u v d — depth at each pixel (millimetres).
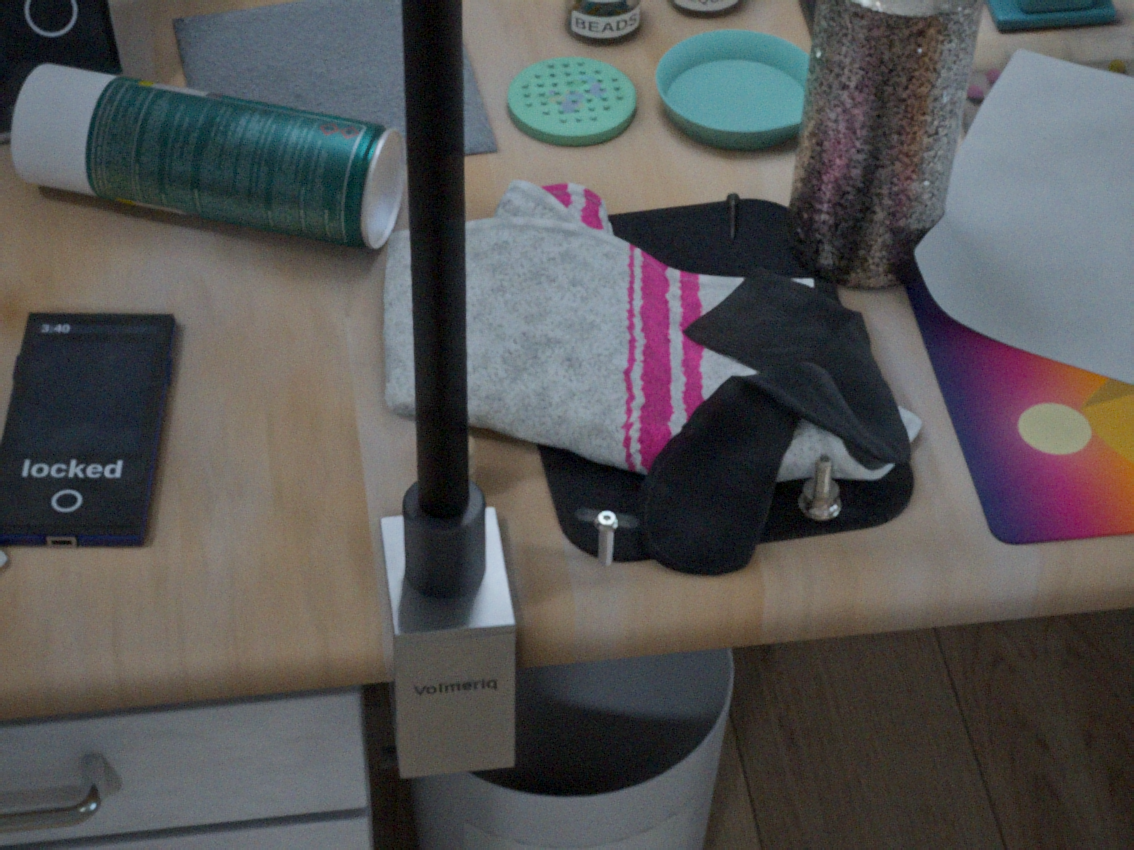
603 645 1161
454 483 1094
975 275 1294
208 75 1402
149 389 1220
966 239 1311
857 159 1233
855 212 1254
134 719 1179
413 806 1826
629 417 1185
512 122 1381
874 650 2112
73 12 1356
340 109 1383
